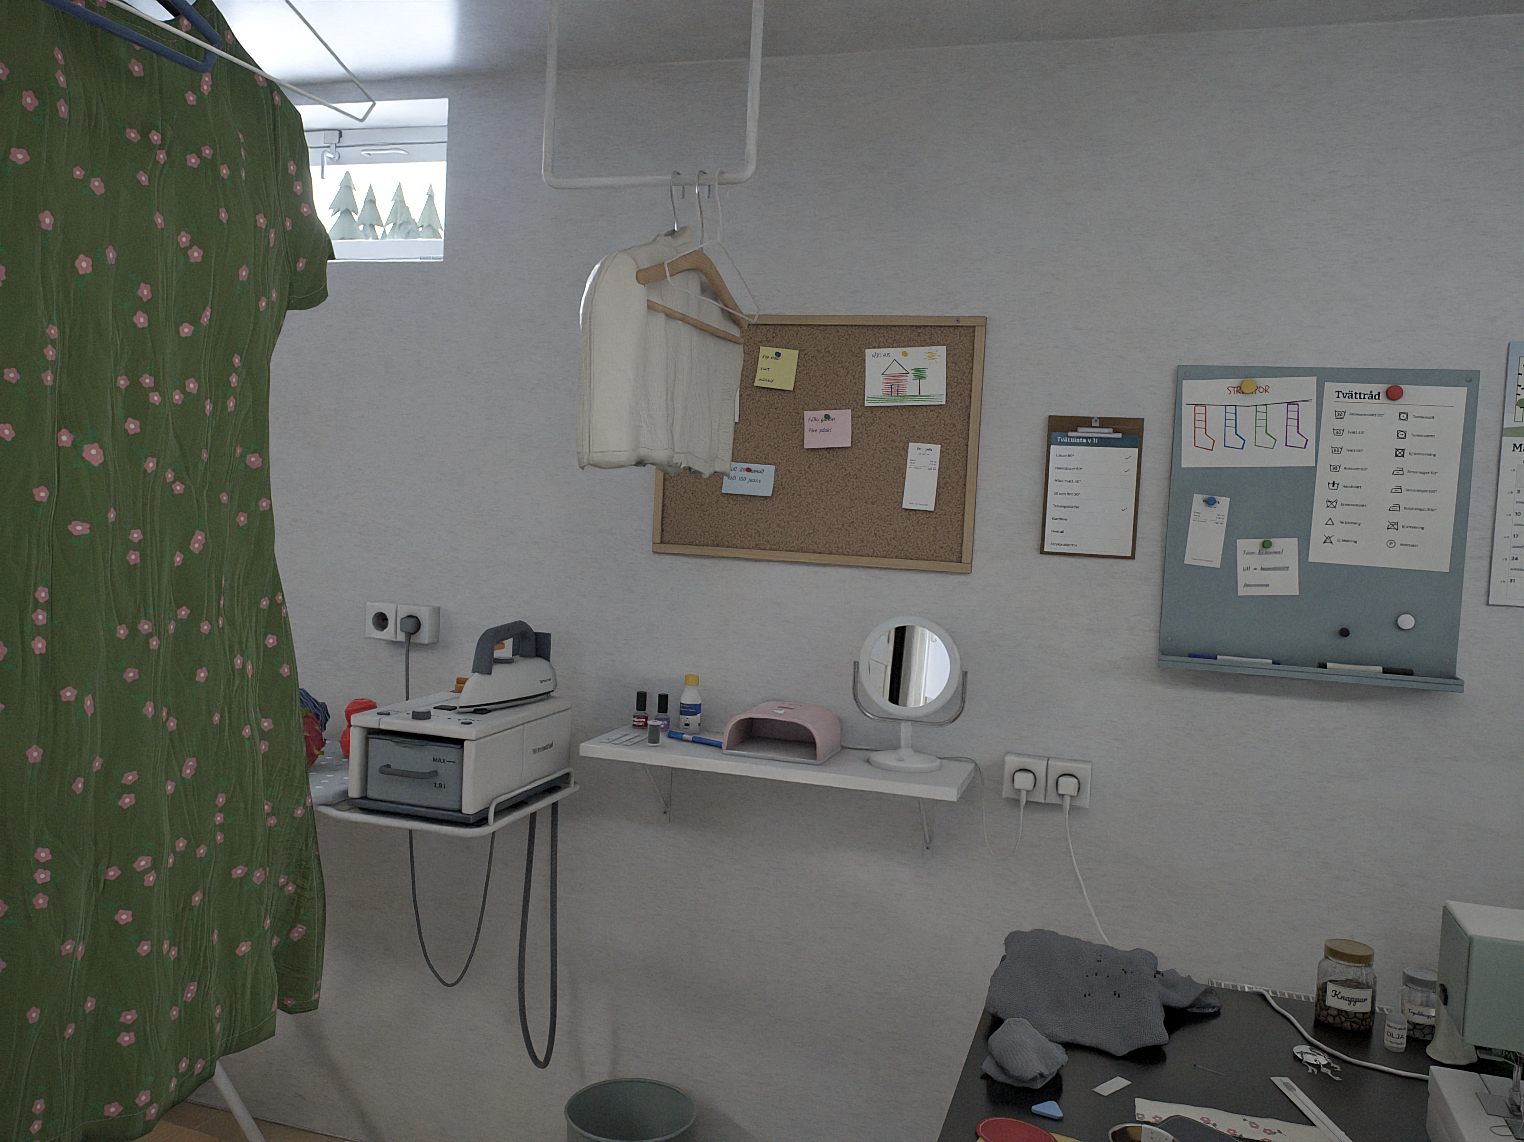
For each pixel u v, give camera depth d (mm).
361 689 2663
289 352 2686
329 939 2711
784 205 2345
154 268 1021
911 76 2265
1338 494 2066
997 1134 1441
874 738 2331
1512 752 2015
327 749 2457
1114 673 2197
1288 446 2086
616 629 2480
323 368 2662
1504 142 1987
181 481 1082
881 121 2284
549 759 2301
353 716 2108
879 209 2291
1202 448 2126
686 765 2187
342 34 2336
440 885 2623
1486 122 1993
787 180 2341
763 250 2360
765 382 2350
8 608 933
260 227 1143
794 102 2332
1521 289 1987
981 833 2277
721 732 2418
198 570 1101
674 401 1778
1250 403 2101
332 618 2678
